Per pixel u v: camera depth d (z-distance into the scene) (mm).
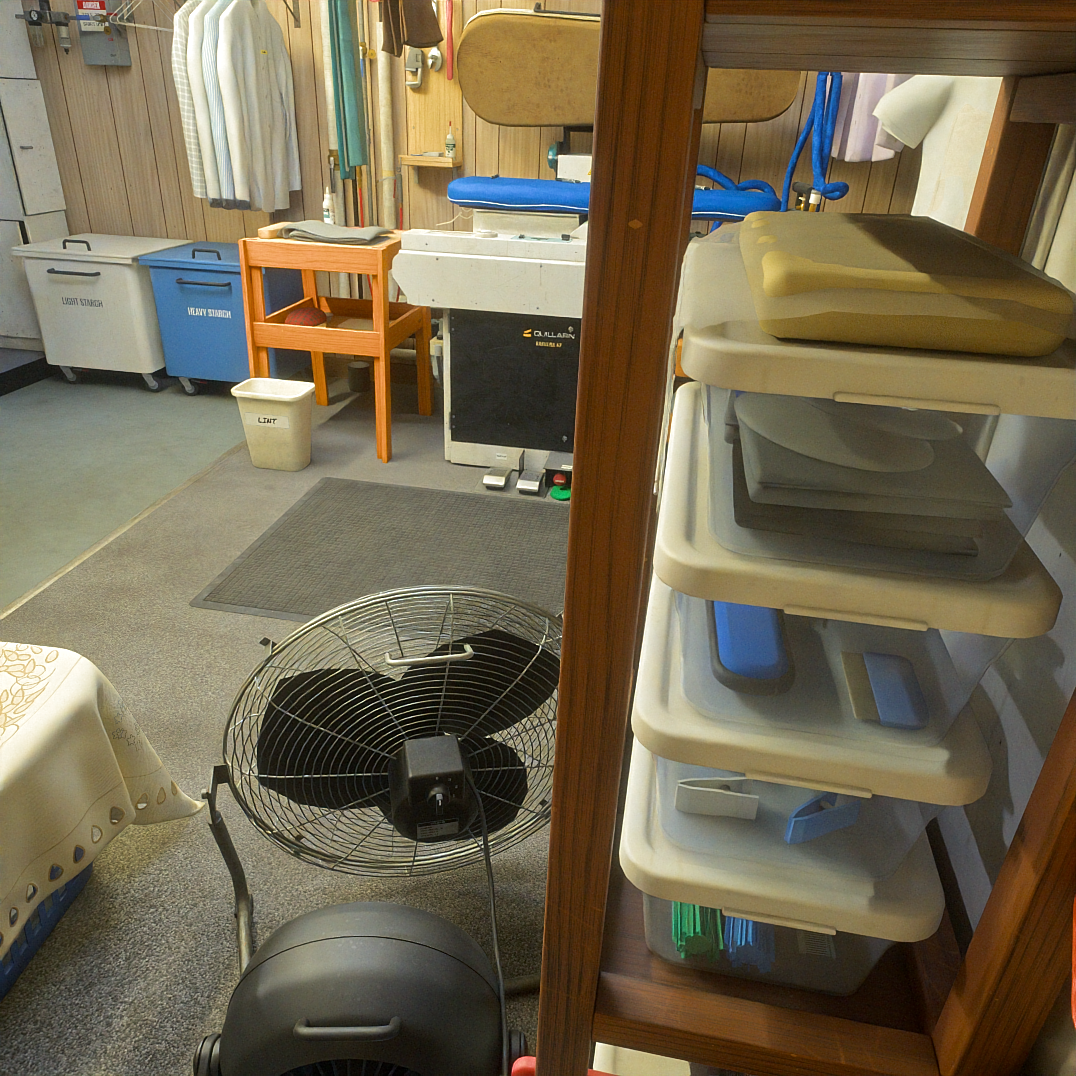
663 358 349
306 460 3183
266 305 3568
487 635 1225
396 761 1256
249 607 2298
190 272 3552
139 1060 1221
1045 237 622
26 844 1223
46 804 1241
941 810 707
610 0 296
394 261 2905
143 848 1562
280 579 2433
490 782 1410
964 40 352
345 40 3065
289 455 3113
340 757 1309
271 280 3566
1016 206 635
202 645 2140
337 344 3121
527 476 3061
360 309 3584
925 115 2395
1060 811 416
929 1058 530
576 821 474
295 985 945
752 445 486
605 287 340
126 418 3592
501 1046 1020
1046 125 609
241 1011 966
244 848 1570
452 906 1473
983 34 324
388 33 3020
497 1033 1010
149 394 3884
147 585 2390
